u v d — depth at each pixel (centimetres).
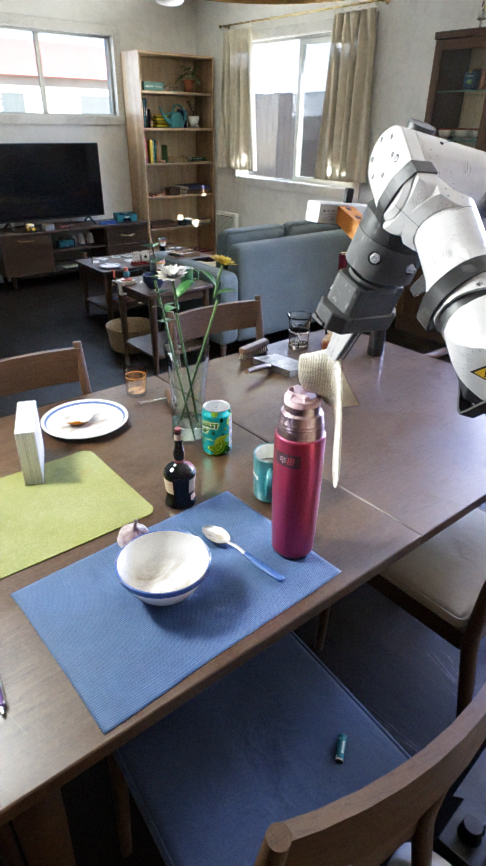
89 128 546.8
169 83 575.9
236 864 83.3
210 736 100.5
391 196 57.9
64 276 576.4
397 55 418.0
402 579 136.6
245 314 208.8
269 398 156.0
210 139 599.1
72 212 548.4
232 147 569.2
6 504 111.4
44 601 89.4
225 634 84.2
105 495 114.5
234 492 116.4
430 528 107.0
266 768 95.9
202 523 107.1
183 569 94.1
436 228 55.4
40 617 86.6
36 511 109.6
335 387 82.4
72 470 122.4
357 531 105.9
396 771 58.0
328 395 84.8
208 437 126.6
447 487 119.1
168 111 586.4
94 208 560.3
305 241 372.4
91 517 108.2
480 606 120.7
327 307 71.2
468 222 54.6
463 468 125.7
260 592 91.7
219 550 100.5
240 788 92.8
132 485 118.1
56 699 74.6
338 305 71.6
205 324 201.7
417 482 120.6
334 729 101.3
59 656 80.4
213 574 95.2
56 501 112.5
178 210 637.5
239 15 524.2
